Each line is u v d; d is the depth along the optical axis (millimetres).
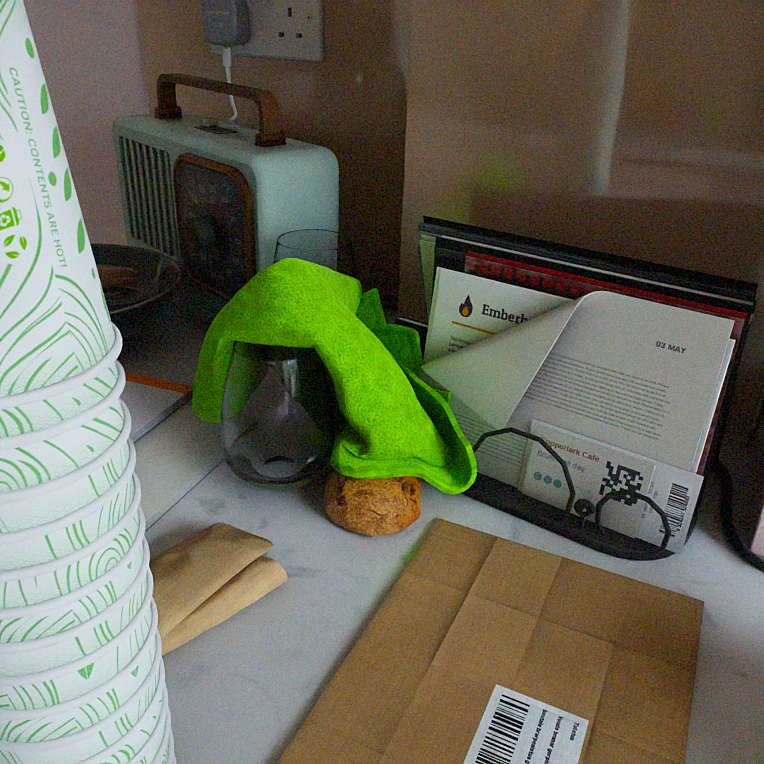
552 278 543
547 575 494
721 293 500
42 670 272
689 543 533
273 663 427
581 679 420
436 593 476
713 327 469
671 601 477
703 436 488
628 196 618
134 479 297
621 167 612
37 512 245
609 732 391
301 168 698
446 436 585
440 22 628
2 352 220
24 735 285
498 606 468
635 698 410
